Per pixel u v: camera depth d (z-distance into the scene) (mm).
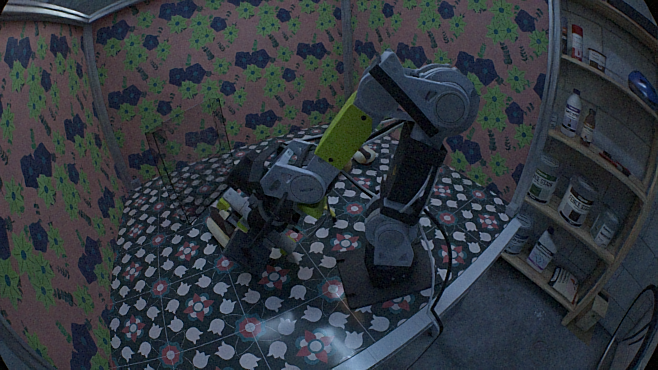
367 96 238
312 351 323
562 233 976
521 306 1008
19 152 147
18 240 119
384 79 222
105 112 575
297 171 306
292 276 449
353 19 859
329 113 1082
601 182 682
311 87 976
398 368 893
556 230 1015
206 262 476
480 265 427
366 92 236
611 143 573
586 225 747
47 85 233
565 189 919
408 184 297
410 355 940
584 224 757
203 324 355
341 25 894
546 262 968
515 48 404
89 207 412
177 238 536
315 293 416
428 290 398
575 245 890
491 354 836
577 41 488
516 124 486
